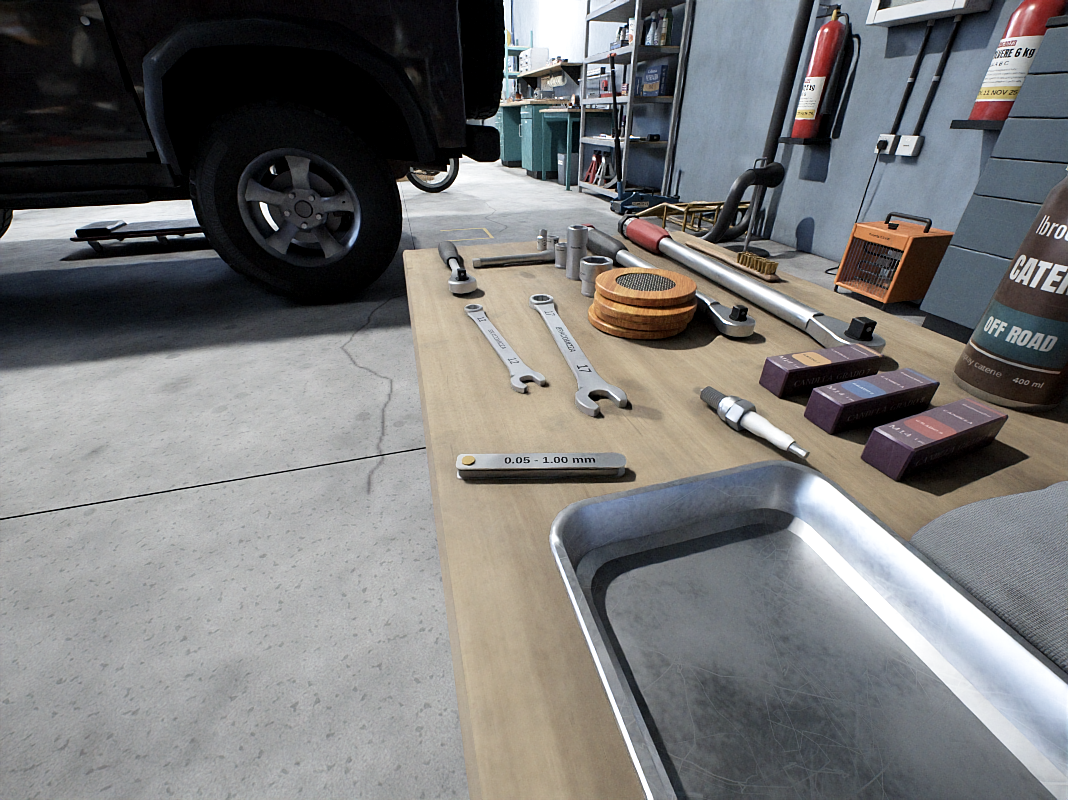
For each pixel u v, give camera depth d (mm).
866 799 133
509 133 7211
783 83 2645
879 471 268
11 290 2270
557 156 5987
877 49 2256
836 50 2359
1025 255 300
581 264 513
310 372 1526
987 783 135
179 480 1074
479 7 2126
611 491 255
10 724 638
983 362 328
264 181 2502
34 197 1620
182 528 949
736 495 220
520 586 204
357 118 2033
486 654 178
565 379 363
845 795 134
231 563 874
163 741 623
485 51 2229
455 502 248
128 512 987
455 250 641
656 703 155
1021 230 1445
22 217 3973
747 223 3034
